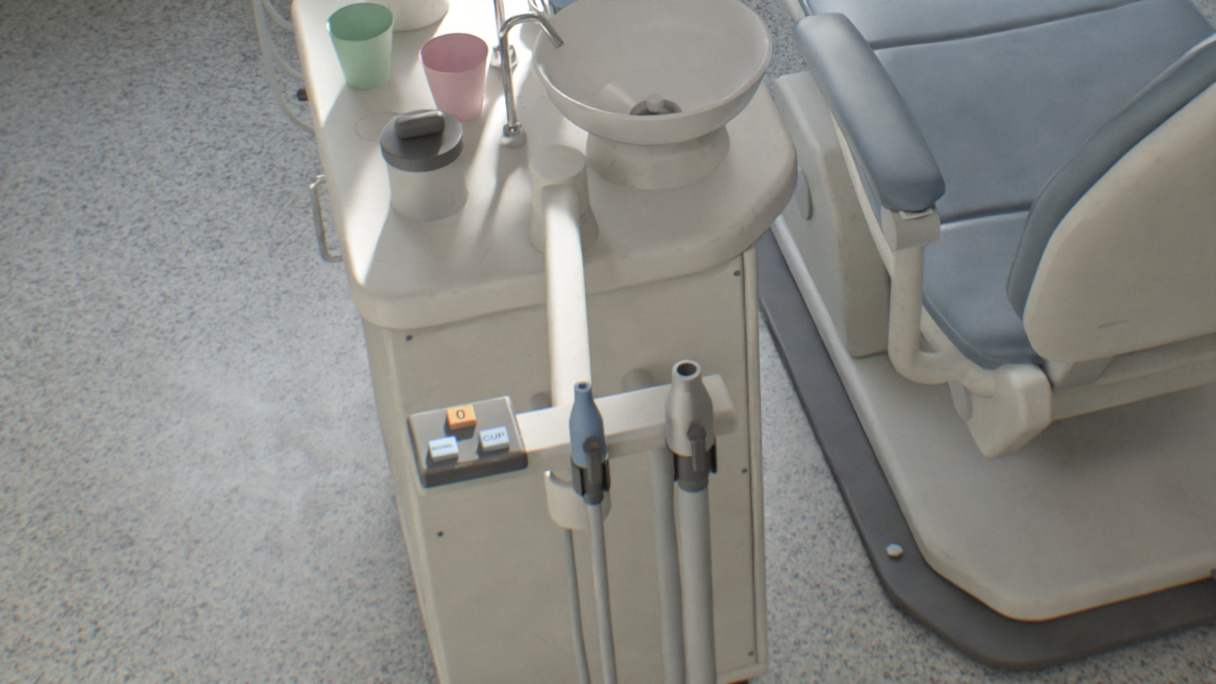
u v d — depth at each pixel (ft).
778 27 12.559
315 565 9.408
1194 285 7.505
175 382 10.346
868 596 9.204
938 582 9.167
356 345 10.538
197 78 12.317
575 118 7.312
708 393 5.856
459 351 7.378
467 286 7.156
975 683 8.805
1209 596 9.035
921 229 7.781
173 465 9.903
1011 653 8.841
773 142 7.702
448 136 7.355
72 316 10.732
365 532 9.563
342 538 9.535
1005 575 8.987
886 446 9.624
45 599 9.245
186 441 10.028
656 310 7.505
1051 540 9.133
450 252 7.278
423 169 7.284
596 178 7.570
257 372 10.396
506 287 7.183
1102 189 6.839
